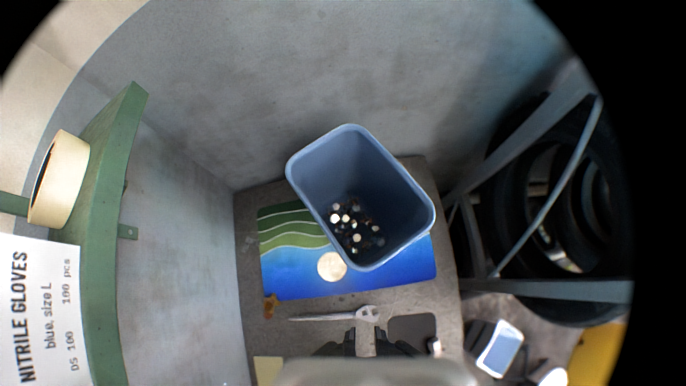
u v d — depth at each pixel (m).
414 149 0.596
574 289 0.183
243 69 0.288
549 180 0.447
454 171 0.754
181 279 0.439
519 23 0.110
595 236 0.303
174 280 0.416
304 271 0.637
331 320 0.596
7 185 0.098
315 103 0.399
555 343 0.836
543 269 0.404
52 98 0.136
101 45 0.145
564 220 0.406
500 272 0.489
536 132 0.225
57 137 0.105
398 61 0.278
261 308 0.658
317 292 0.618
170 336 0.366
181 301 0.424
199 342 0.450
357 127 0.350
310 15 0.197
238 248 0.711
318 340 0.596
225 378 0.507
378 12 0.185
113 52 0.168
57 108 0.150
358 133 0.364
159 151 0.400
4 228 0.098
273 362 0.619
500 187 0.455
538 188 0.503
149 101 0.297
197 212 0.536
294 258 0.652
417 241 0.562
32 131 0.120
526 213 0.447
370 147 0.367
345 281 0.601
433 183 0.571
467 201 0.600
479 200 0.566
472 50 0.210
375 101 0.394
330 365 0.079
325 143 0.381
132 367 0.257
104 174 0.125
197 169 0.551
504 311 1.071
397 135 0.524
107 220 0.128
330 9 0.187
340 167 0.494
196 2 0.147
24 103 0.095
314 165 0.431
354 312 0.564
